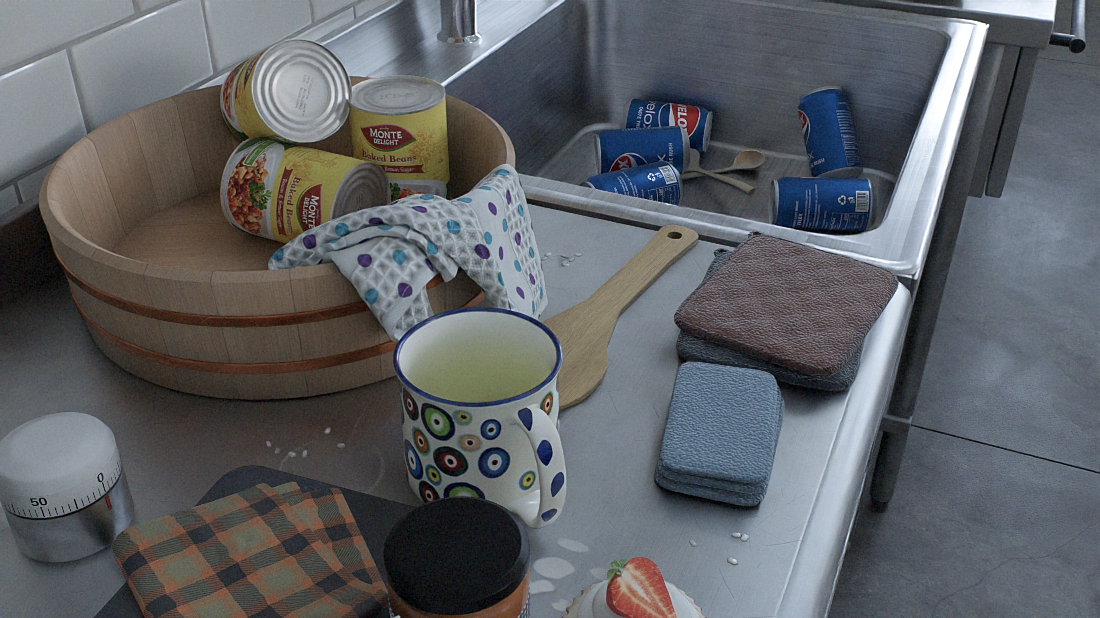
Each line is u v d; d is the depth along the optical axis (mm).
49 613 540
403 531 479
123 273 639
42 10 761
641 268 810
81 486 547
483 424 547
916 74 1339
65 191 741
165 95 894
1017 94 1484
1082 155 3113
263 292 632
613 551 578
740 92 1446
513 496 579
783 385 703
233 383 676
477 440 553
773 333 713
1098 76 3644
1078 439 2043
